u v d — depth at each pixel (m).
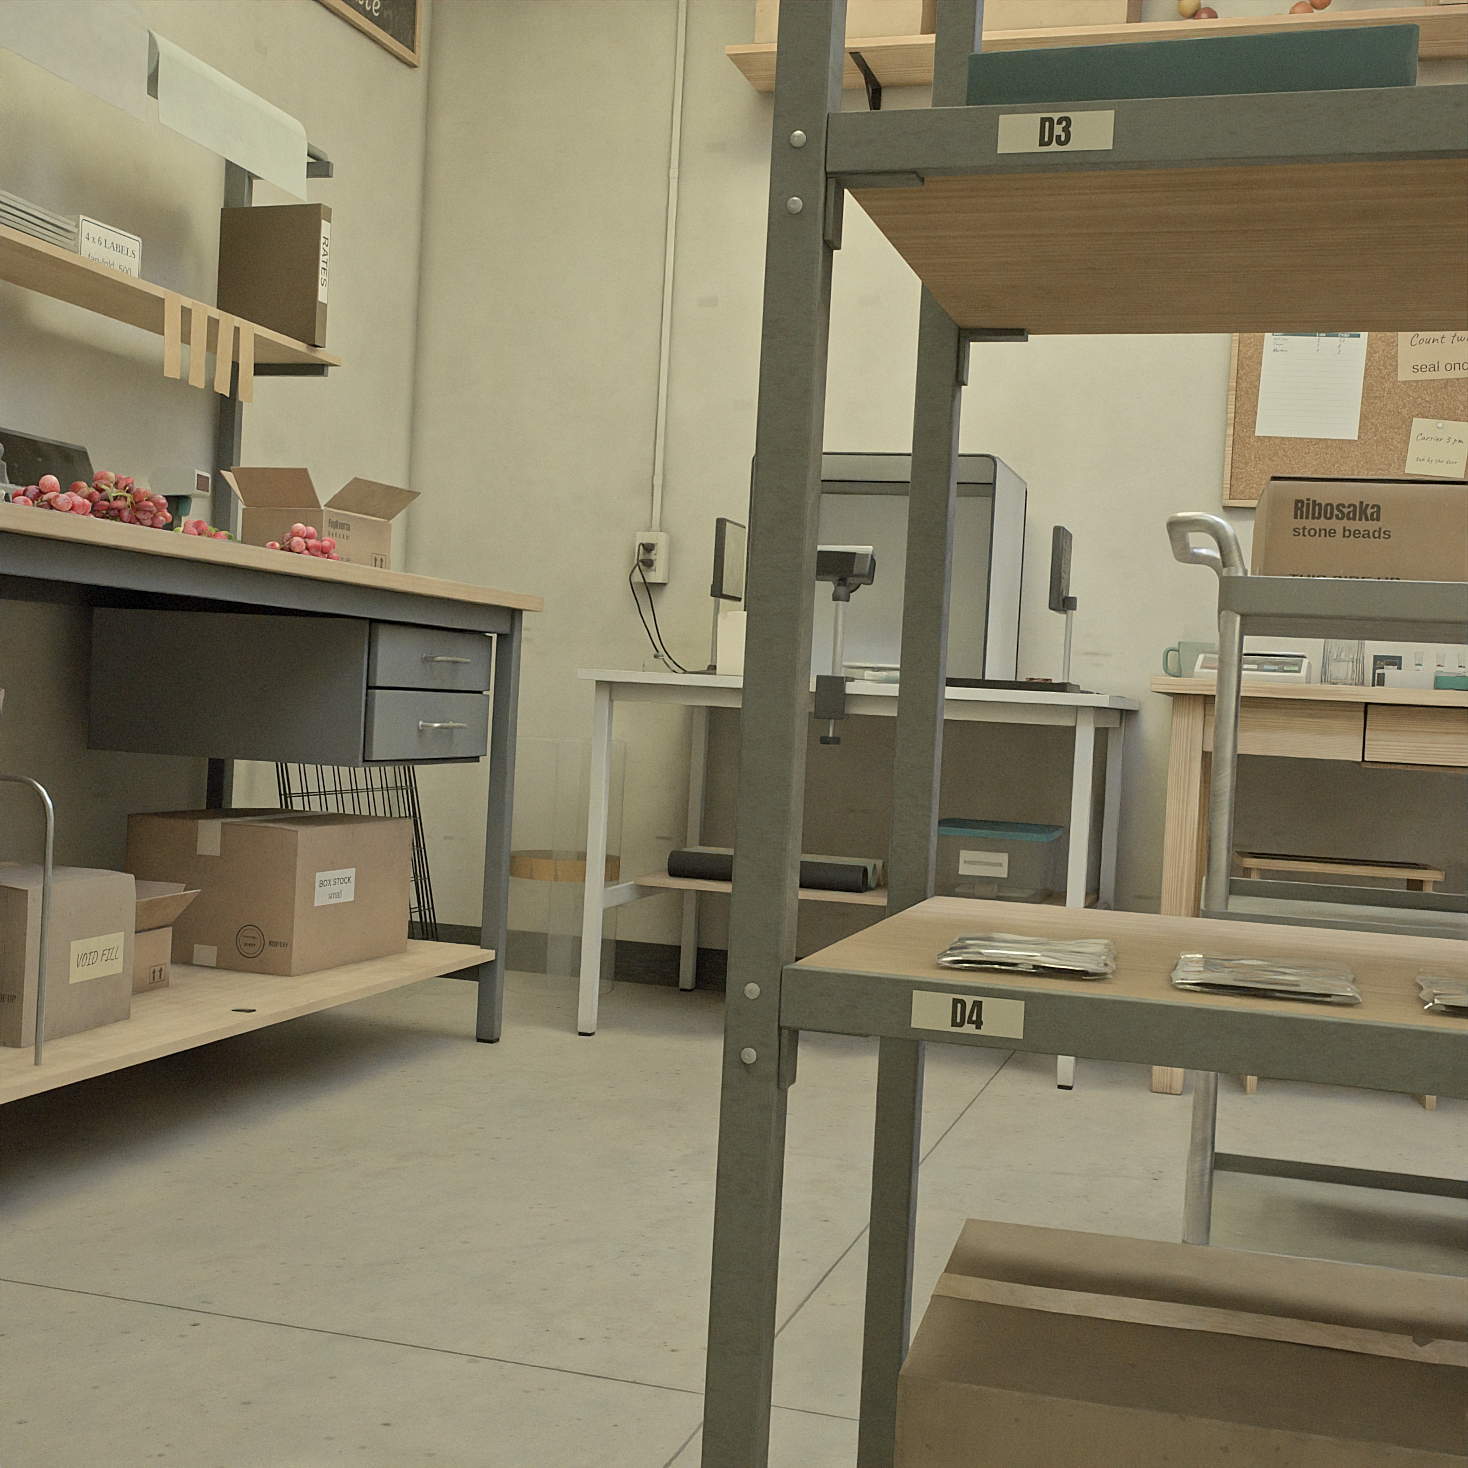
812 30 1.010
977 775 4.320
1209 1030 0.952
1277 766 4.129
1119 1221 2.637
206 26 3.780
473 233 4.685
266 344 3.625
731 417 4.491
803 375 1.012
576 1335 2.053
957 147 0.989
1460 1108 3.578
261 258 3.735
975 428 4.321
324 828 3.302
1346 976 1.071
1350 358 4.066
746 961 1.022
